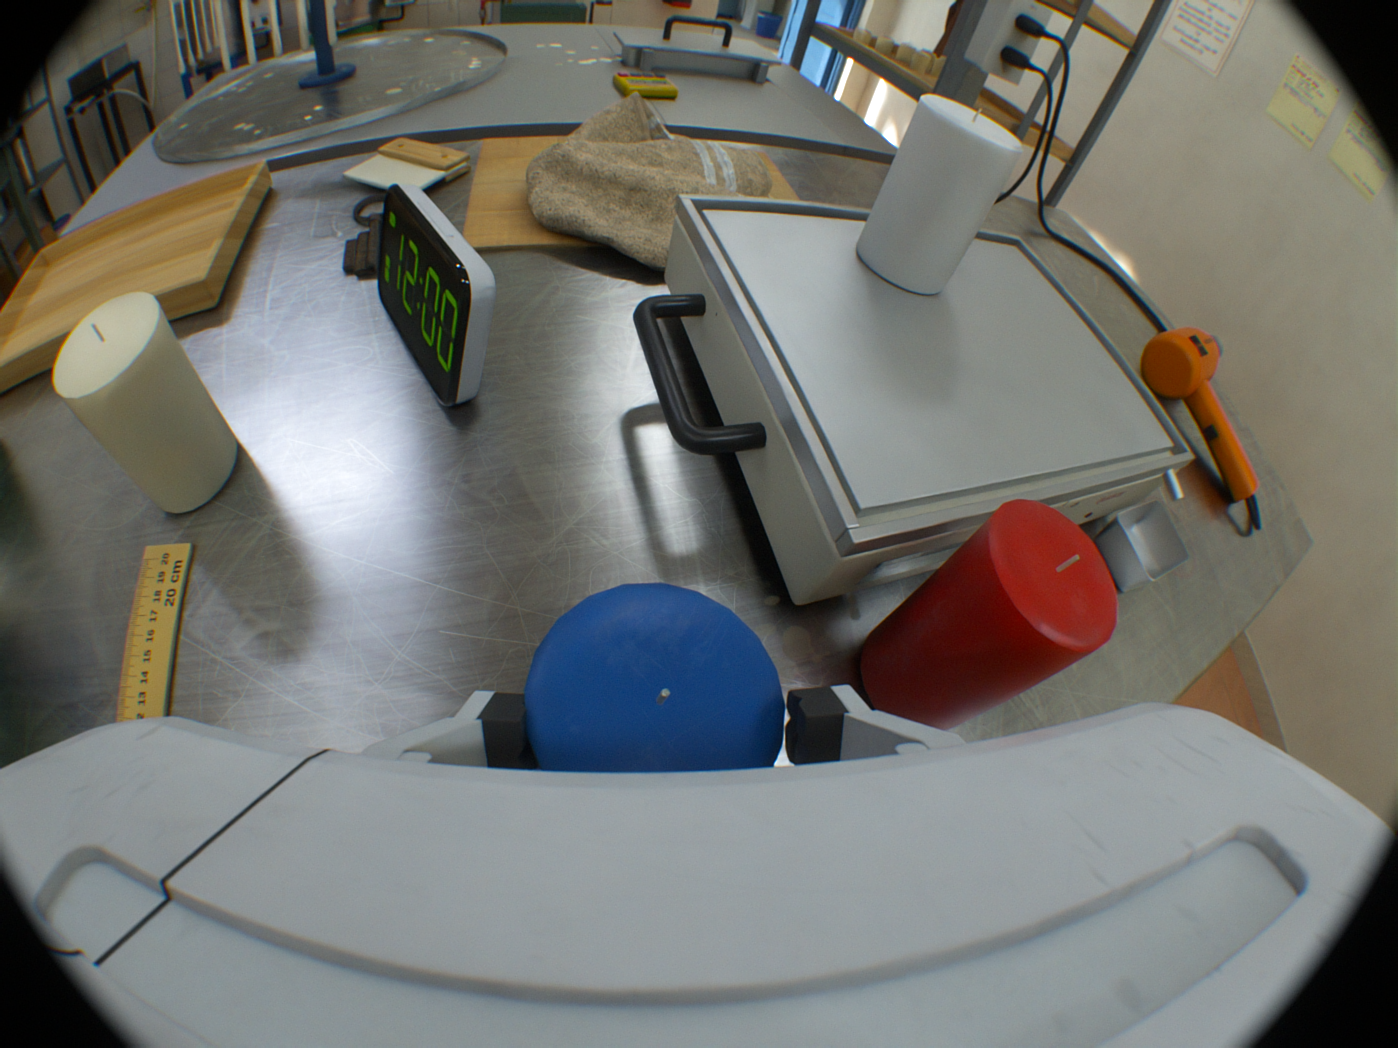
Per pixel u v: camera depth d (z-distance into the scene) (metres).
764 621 0.238
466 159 0.393
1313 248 0.817
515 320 0.311
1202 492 0.373
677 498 0.264
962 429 0.226
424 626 0.208
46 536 0.172
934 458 0.213
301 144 0.416
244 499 0.218
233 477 0.222
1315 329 0.893
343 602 0.205
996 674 0.160
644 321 0.255
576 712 0.108
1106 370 0.294
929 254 0.257
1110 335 0.481
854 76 2.579
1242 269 1.101
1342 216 0.667
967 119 0.211
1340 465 0.881
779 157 0.522
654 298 0.264
